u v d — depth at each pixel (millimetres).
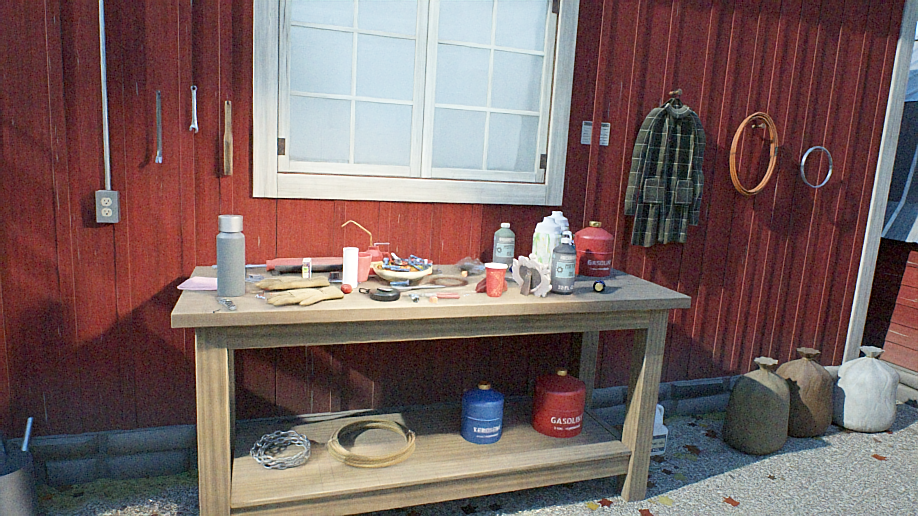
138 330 2265
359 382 2603
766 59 3011
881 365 3102
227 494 1814
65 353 2189
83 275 2168
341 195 2402
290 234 2389
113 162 2128
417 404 2715
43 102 2028
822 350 3545
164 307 2281
